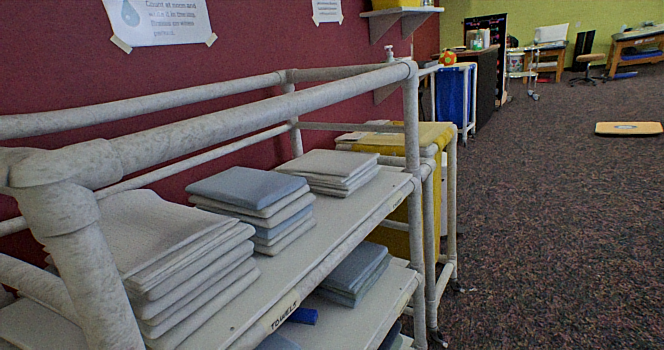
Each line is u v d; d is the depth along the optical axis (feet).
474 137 15.169
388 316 3.452
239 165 4.027
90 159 1.143
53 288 1.524
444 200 7.681
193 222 2.057
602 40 28.452
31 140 2.487
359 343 3.110
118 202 2.368
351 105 5.970
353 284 3.443
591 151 12.167
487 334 5.444
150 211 2.281
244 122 1.657
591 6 28.168
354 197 3.174
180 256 1.760
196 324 1.819
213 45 3.595
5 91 2.395
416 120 3.442
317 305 3.615
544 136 14.258
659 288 6.184
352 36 5.782
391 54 5.989
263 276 2.212
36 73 2.485
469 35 15.391
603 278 6.382
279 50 4.396
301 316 3.367
